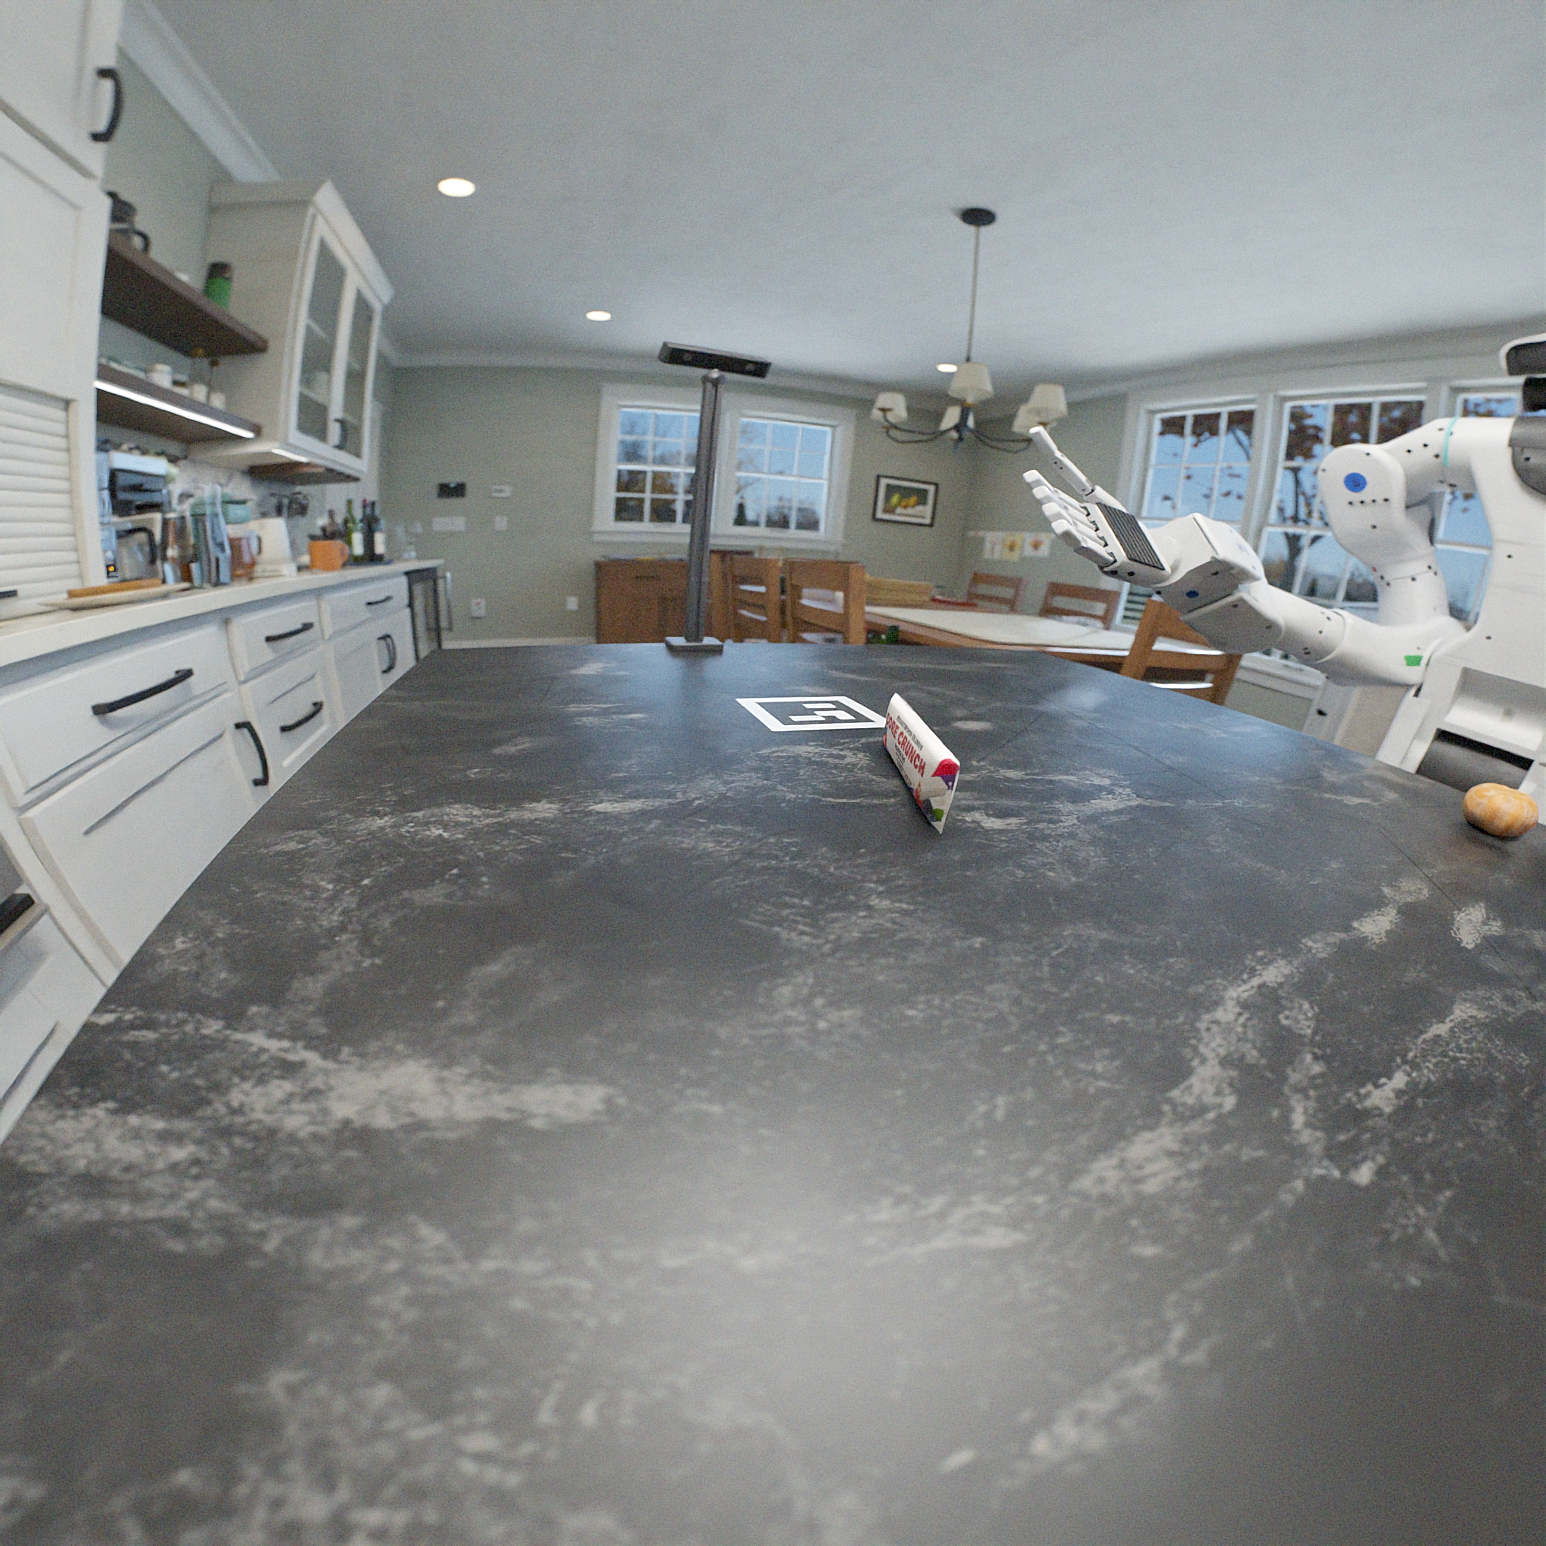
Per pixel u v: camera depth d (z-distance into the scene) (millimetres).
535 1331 63
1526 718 409
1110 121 807
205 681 696
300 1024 132
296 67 543
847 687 579
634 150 1116
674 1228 92
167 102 499
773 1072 140
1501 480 349
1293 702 2613
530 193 1328
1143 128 806
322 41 489
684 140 1074
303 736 1081
